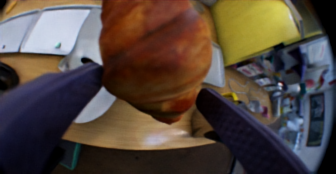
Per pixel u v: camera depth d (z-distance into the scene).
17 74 0.097
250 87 0.429
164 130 0.218
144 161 1.012
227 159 1.493
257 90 0.473
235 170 1.387
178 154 1.162
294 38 0.081
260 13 0.155
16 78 0.087
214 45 0.302
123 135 0.188
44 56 0.138
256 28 0.181
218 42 0.328
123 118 0.192
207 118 0.063
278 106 0.576
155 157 1.061
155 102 0.057
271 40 0.144
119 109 0.192
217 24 0.329
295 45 0.286
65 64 0.157
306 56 0.212
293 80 0.521
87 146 0.828
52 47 0.144
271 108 0.618
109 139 0.177
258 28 0.175
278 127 0.907
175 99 0.060
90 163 0.802
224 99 0.056
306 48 0.207
